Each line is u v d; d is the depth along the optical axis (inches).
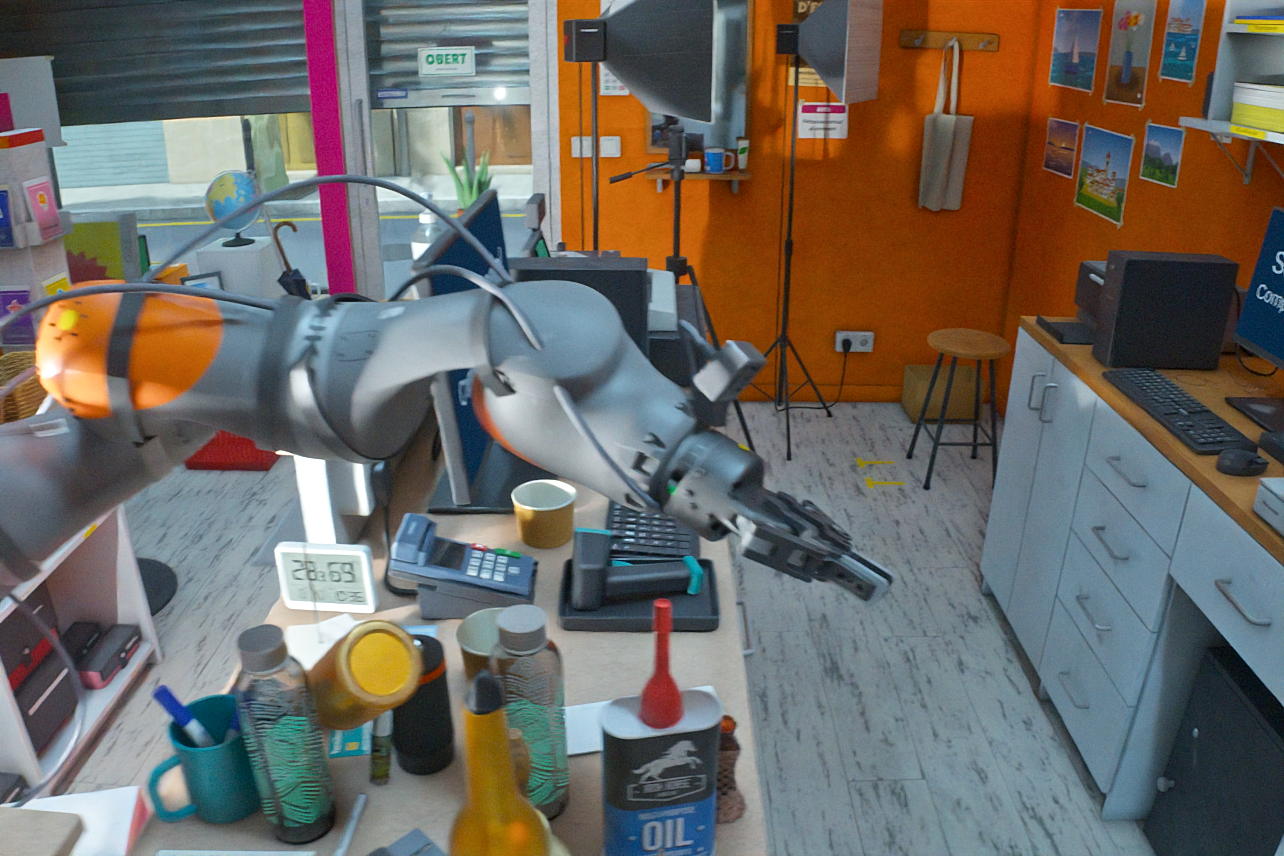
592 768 36.73
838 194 158.63
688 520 27.74
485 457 53.10
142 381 28.18
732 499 26.83
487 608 45.71
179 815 32.28
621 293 67.50
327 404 28.91
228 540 125.91
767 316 167.31
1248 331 79.77
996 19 146.55
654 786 30.17
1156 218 111.78
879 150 155.55
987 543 111.47
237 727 32.52
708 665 42.87
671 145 125.86
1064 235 139.79
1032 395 95.57
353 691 29.20
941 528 129.90
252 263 155.96
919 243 161.62
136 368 28.03
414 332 28.27
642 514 54.14
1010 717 93.42
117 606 97.47
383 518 55.39
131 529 128.08
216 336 28.74
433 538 47.15
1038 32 146.51
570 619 44.88
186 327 28.52
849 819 81.45
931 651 104.15
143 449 31.31
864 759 88.53
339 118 154.57
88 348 27.78
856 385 172.09
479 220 56.56
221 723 34.91
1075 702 82.91
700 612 46.44
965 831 79.60
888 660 102.82
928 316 166.73
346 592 45.98
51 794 81.23
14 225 90.44
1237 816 64.59
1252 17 70.27
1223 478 64.43
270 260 160.21
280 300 29.61
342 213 160.99
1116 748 76.81
